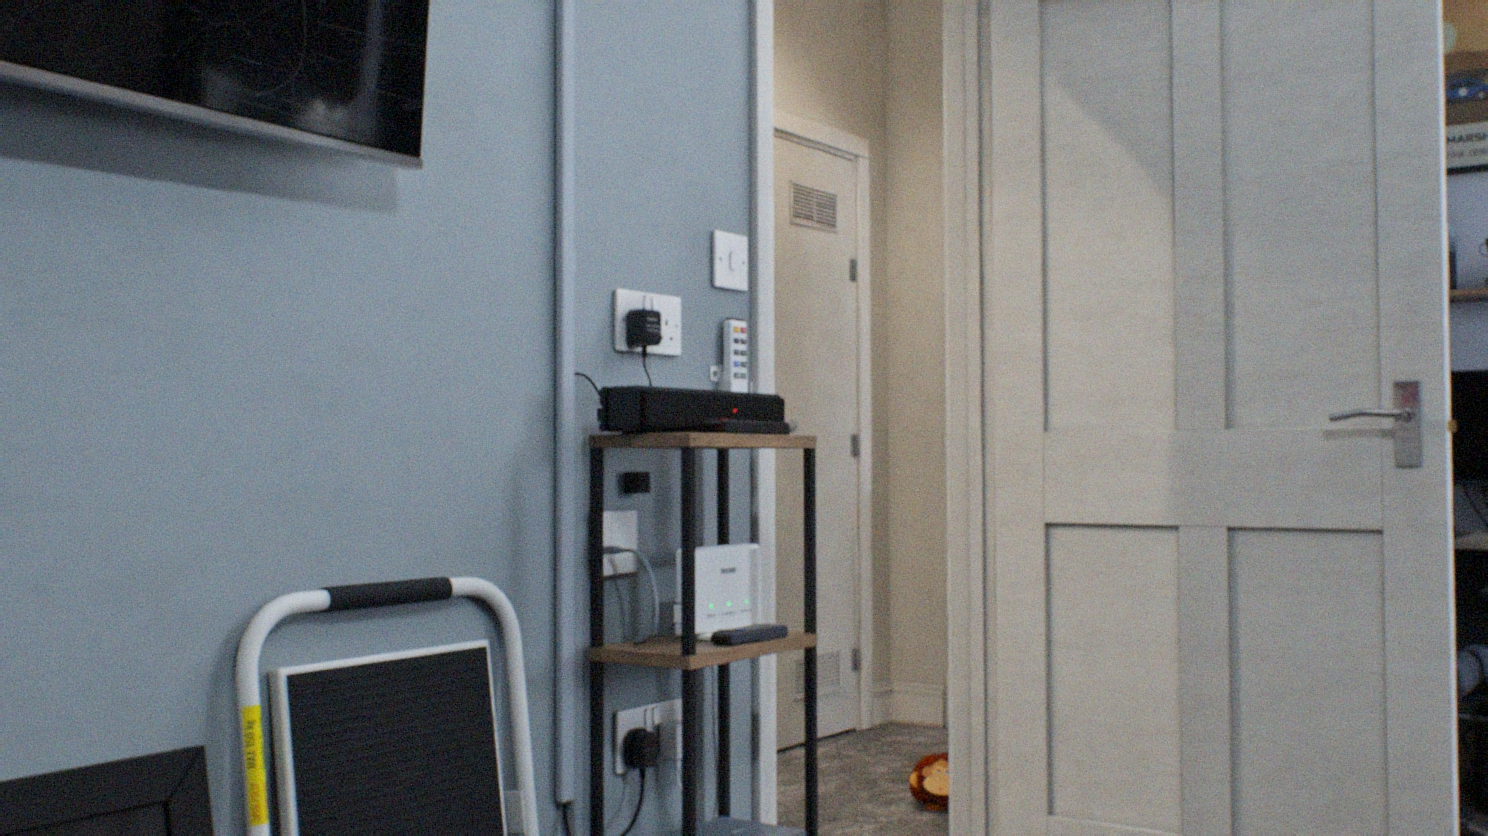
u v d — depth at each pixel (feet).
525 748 5.994
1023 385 9.824
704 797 7.222
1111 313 9.538
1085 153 9.666
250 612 5.117
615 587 6.710
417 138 5.481
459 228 5.968
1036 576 9.737
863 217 17.405
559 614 6.347
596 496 6.434
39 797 4.394
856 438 17.207
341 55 5.161
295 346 5.297
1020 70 9.894
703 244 7.318
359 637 5.504
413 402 5.747
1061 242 9.746
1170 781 9.242
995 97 9.994
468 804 5.721
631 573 6.805
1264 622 8.939
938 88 17.615
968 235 10.203
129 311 4.768
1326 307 8.781
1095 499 9.521
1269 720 8.908
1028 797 9.730
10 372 4.443
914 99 17.796
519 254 6.248
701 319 7.290
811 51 16.647
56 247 4.571
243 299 5.122
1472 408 13.629
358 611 5.503
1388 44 8.577
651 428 6.314
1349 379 8.697
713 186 7.398
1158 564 9.320
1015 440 9.847
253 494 5.137
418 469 5.760
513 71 6.244
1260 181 9.020
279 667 5.210
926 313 17.630
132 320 4.776
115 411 4.720
